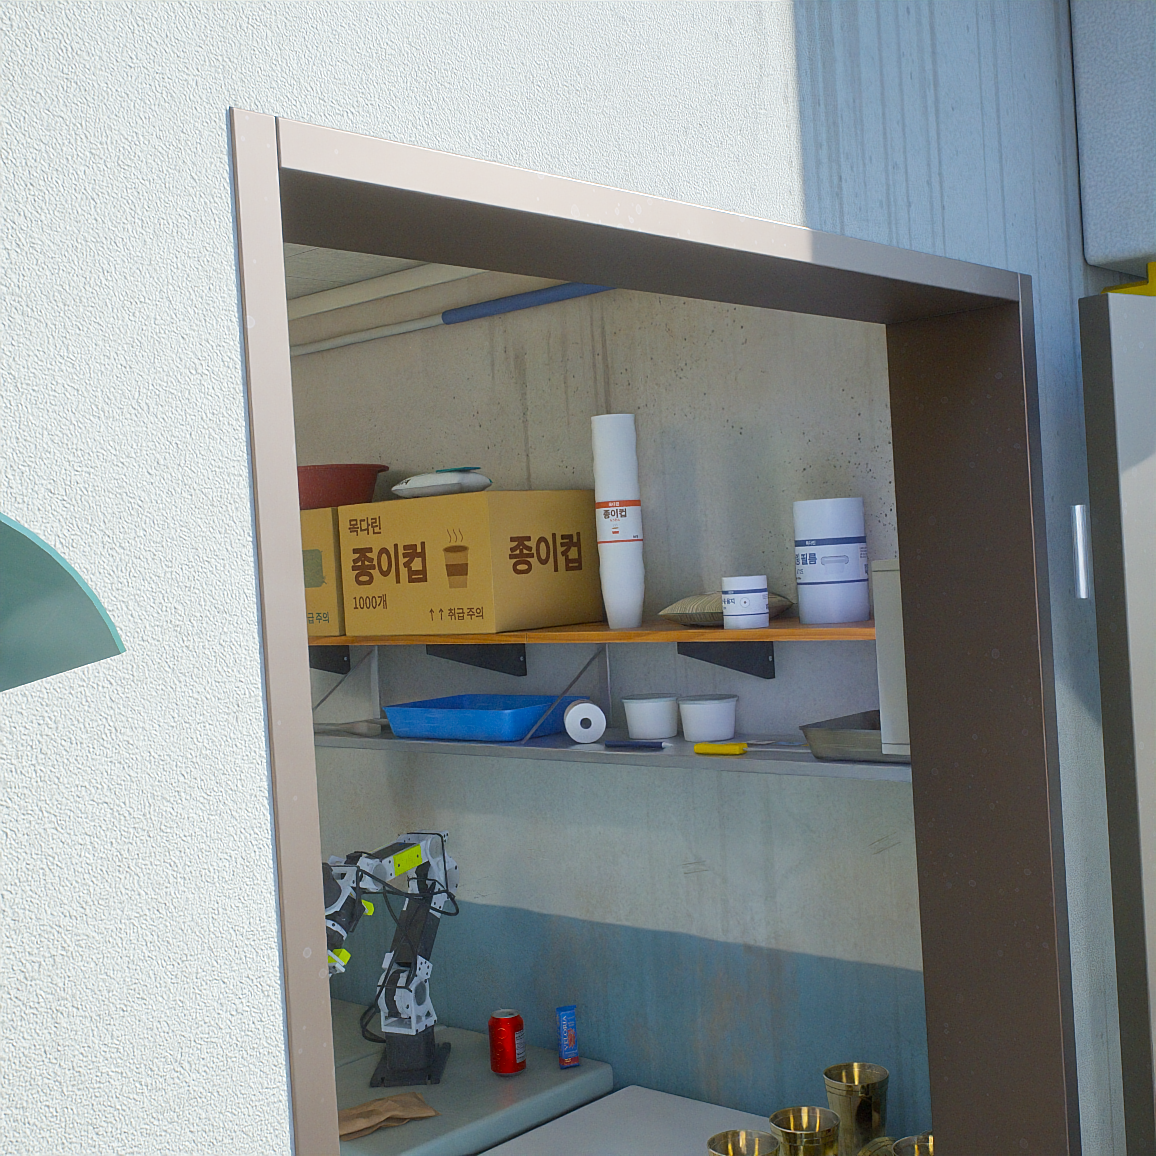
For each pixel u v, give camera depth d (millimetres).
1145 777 1472
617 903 2920
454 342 3146
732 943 2739
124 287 779
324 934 855
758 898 2696
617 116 1072
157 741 783
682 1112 2666
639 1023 2898
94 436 764
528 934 3086
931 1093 1628
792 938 2651
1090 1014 1578
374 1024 3194
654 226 1095
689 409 2745
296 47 866
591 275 1232
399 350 3261
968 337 1556
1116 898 1489
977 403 1553
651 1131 2587
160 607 788
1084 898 1577
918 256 1371
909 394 1604
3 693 723
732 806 2724
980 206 1466
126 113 784
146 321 788
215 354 818
